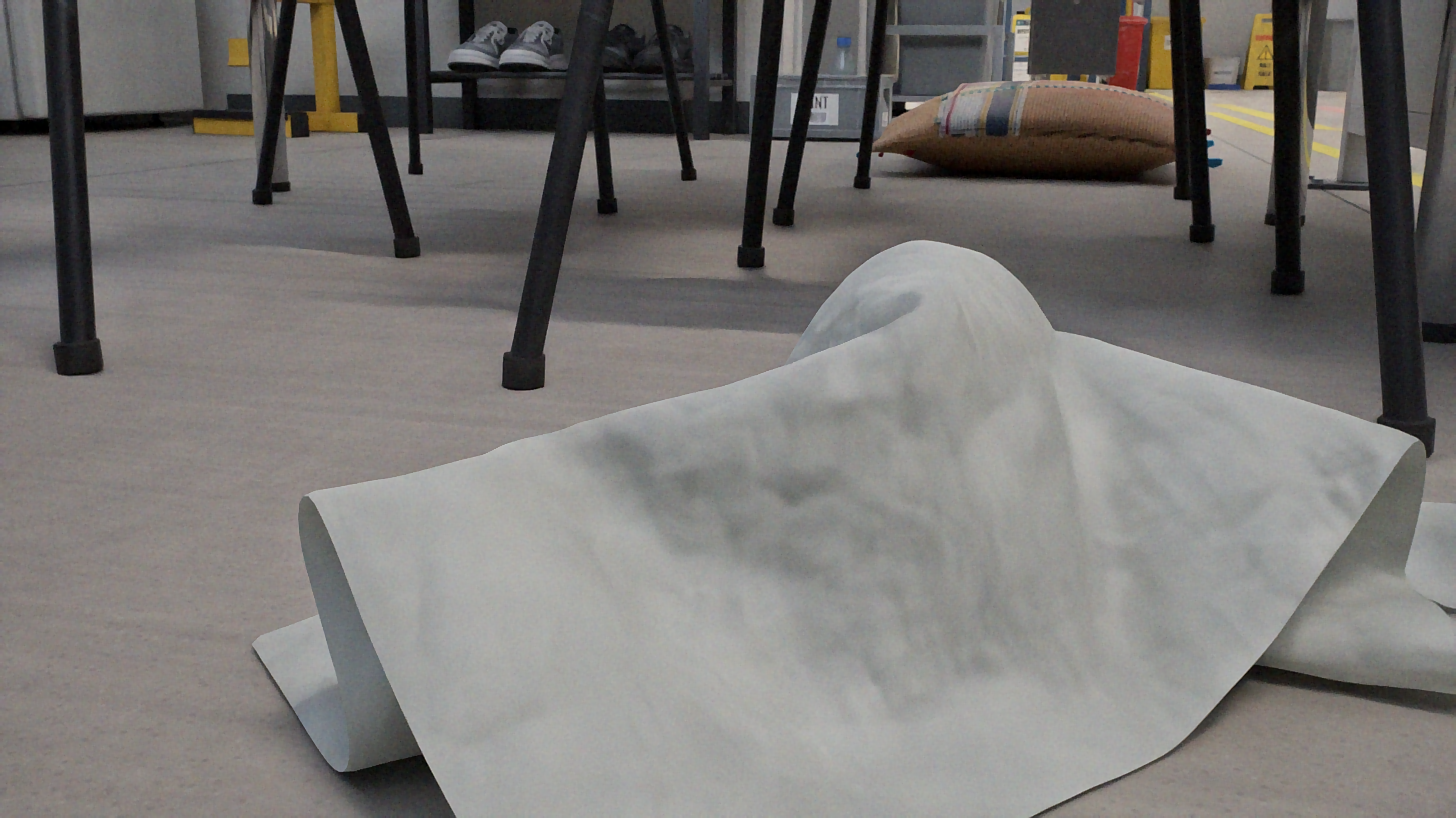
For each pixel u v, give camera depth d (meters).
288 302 0.959
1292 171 0.992
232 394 0.693
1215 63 11.112
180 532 0.490
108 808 0.309
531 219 1.480
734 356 0.793
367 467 0.570
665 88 3.369
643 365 0.768
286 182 1.774
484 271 1.108
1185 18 1.323
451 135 3.169
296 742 0.340
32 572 0.451
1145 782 0.324
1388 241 0.598
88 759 0.331
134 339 0.827
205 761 0.330
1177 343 0.842
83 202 0.740
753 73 3.307
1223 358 0.799
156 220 1.442
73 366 0.730
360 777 0.323
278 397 0.688
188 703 0.360
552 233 0.705
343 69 3.569
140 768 0.327
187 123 3.660
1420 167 2.387
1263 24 11.031
